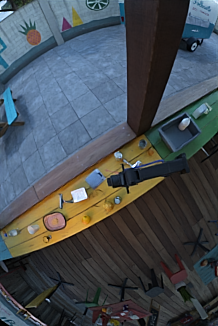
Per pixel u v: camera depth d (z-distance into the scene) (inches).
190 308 36.58
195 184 68.19
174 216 65.52
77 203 35.28
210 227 60.50
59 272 60.94
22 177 78.40
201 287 45.79
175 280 40.49
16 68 107.81
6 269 35.55
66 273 60.73
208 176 68.19
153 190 70.00
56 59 107.35
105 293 55.00
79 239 66.77
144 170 19.29
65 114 85.55
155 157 36.30
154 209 67.65
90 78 91.90
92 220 33.93
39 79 100.90
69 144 80.02
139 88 18.66
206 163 70.07
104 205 33.50
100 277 59.35
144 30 7.96
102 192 35.44
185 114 34.31
